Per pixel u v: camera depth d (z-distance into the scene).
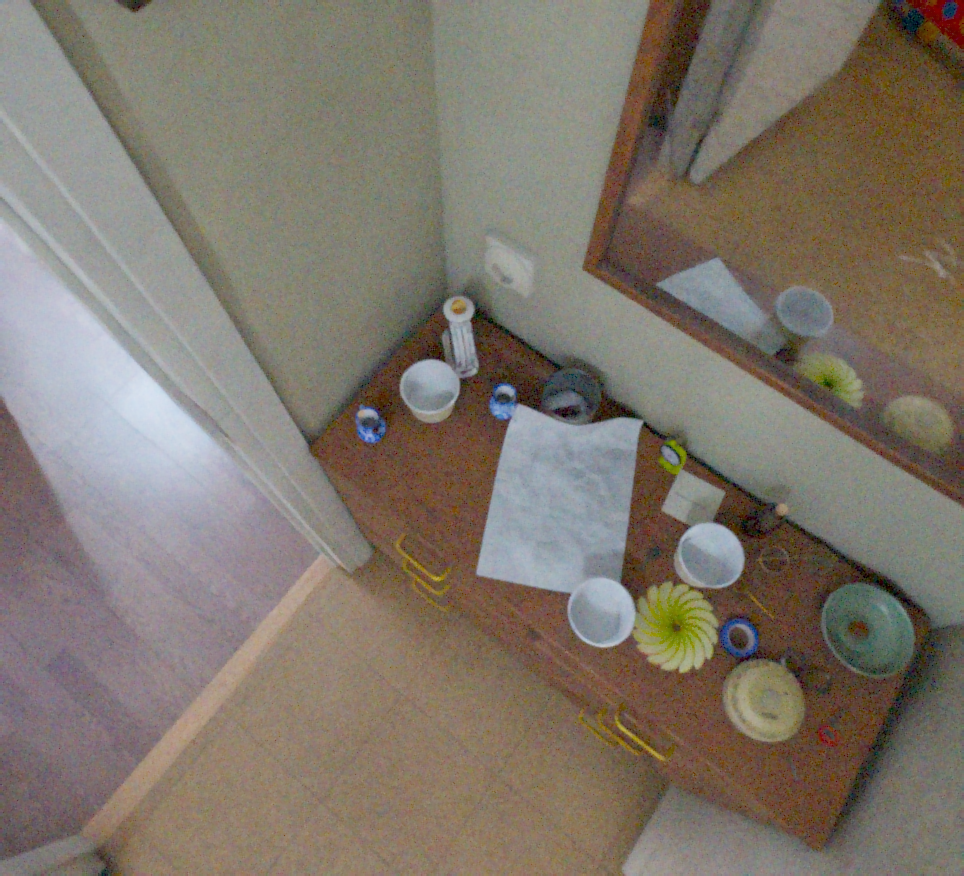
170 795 1.577
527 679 1.678
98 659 1.690
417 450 1.052
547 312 1.025
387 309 1.036
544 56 0.657
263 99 0.591
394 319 1.078
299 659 1.693
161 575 1.770
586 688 1.121
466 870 1.523
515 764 1.606
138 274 0.576
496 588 0.972
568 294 0.951
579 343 1.035
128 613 1.733
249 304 0.746
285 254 0.747
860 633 0.935
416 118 0.799
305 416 1.021
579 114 0.685
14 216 0.514
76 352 2.021
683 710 0.912
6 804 1.570
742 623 0.941
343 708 1.650
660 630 0.944
